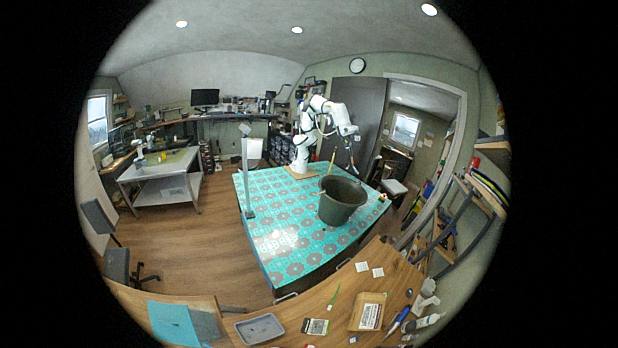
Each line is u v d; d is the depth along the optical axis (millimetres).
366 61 1091
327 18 573
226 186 2055
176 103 1751
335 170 1483
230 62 1558
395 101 2699
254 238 582
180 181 1355
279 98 2948
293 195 965
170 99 1575
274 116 2429
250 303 606
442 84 392
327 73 1744
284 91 2745
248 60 1657
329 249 565
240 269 898
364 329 104
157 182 1352
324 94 1932
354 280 318
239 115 2079
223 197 1791
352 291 276
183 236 994
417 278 225
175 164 1117
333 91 1630
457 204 384
